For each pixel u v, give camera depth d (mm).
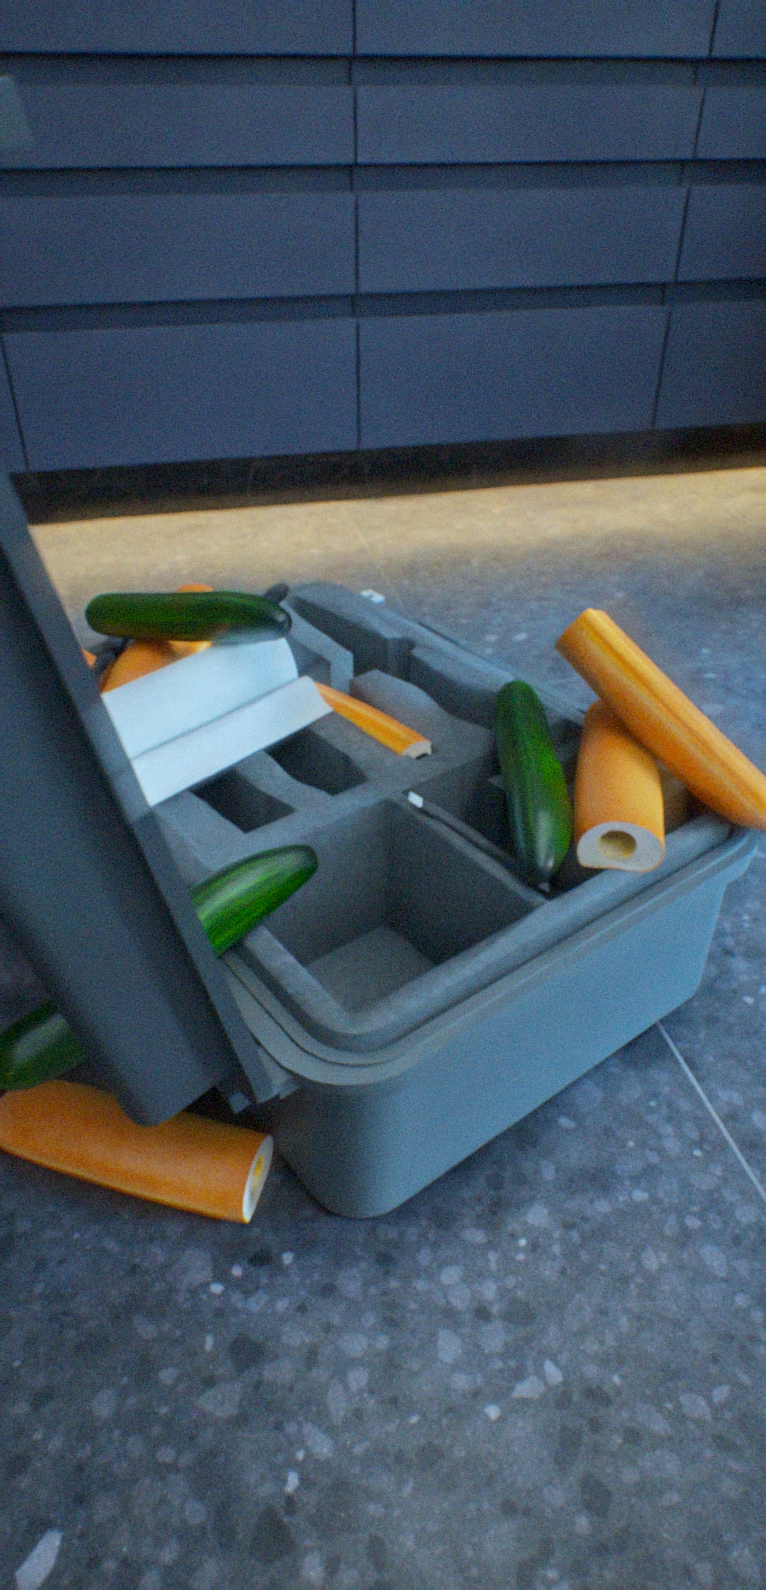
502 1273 541
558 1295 531
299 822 619
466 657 808
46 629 256
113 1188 577
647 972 627
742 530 1511
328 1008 490
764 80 1399
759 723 1031
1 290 1301
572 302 1509
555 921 542
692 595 1307
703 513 1577
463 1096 549
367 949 682
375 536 1495
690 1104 633
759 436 1737
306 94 1258
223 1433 475
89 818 307
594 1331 515
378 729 704
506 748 639
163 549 1452
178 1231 562
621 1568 431
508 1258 548
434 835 612
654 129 1373
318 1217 569
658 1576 428
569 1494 454
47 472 1498
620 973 603
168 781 638
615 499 1636
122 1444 471
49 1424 479
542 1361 503
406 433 1530
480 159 1344
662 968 639
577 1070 630
